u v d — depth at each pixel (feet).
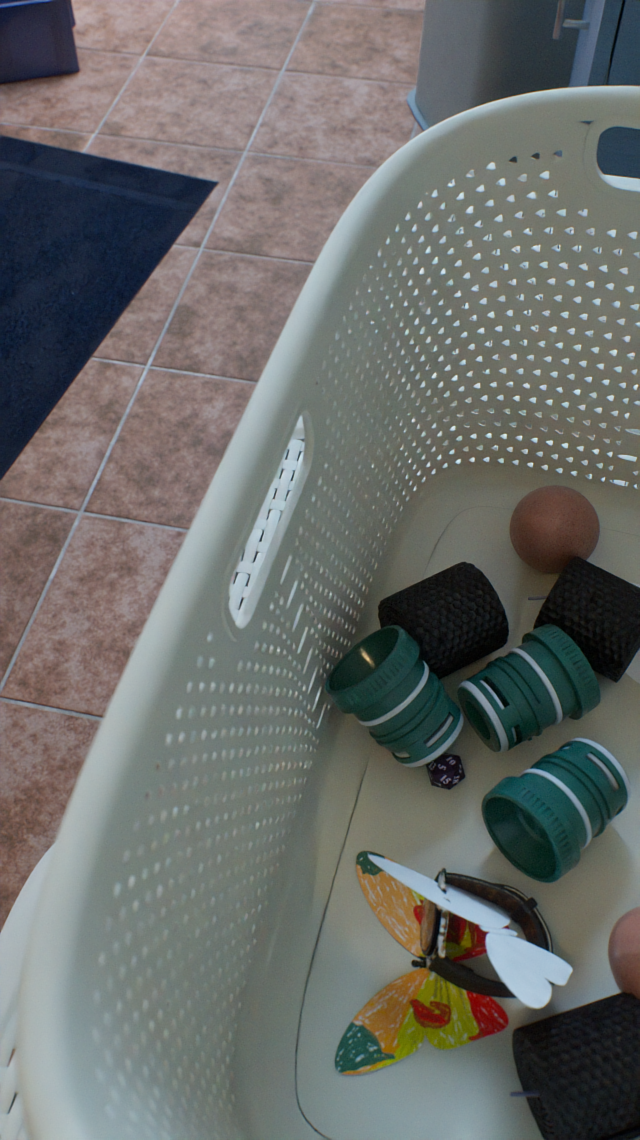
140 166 6.842
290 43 7.787
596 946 1.869
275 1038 1.782
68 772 4.279
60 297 6.063
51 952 1.066
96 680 4.536
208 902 1.542
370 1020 1.797
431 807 2.030
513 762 2.085
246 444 1.488
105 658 4.602
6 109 7.277
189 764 1.390
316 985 1.834
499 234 2.075
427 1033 1.783
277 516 2.508
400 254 1.972
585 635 2.091
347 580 2.088
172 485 5.200
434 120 6.948
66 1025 1.037
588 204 2.000
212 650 1.415
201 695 1.398
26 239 6.392
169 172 6.797
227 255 6.287
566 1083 1.561
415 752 1.975
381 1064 1.754
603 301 2.133
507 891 1.858
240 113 7.222
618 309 2.137
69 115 7.224
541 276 2.130
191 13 8.074
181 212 6.543
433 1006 1.809
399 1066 1.755
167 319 5.956
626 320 2.149
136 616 4.733
